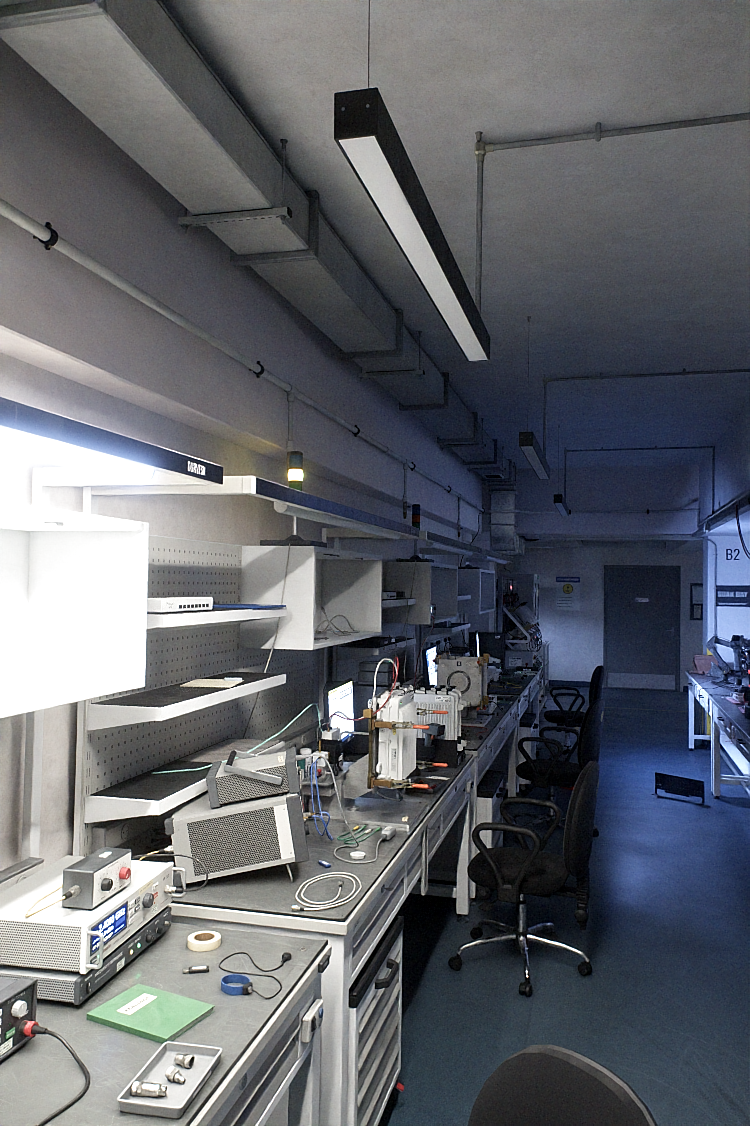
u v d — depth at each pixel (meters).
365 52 2.305
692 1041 3.462
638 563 15.165
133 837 2.794
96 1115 1.509
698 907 4.886
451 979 3.939
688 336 4.835
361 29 2.212
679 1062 3.310
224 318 3.318
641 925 4.607
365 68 2.375
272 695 4.072
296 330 4.087
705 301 4.247
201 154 2.422
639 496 9.986
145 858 2.865
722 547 9.627
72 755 2.653
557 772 5.993
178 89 2.154
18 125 2.169
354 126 1.390
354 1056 2.467
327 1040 2.394
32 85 2.222
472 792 4.837
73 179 2.386
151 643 2.982
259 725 3.922
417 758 4.373
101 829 2.639
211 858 2.599
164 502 3.186
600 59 2.326
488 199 3.153
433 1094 3.068
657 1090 3.126
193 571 3.280
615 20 2.170
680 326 4.652
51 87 2.296
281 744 3.513
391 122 1.473
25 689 2.067
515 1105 1.599
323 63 2.356
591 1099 1.499
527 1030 3.510
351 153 1.445
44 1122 1.484
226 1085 1.618
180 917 2.517
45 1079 1.615
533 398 6.463
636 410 6.860
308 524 4.731
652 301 4.251
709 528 8.018
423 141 2.752
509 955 4.202
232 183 2.591
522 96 2.499
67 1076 1.624
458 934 4.438
